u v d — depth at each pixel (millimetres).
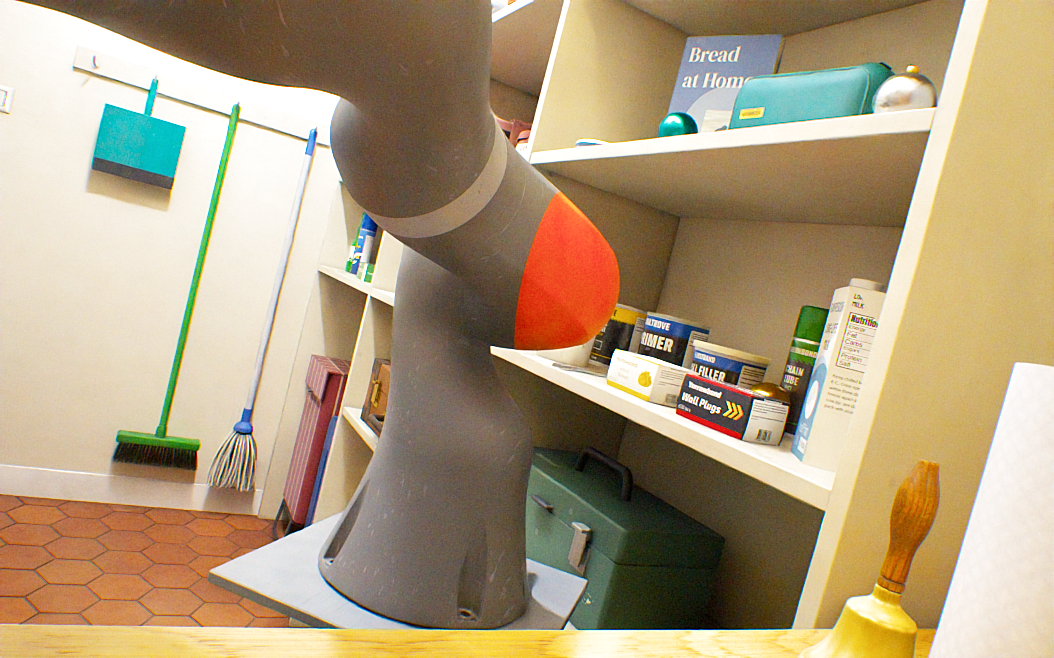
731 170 939
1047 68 631
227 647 344
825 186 893
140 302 2493
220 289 2601
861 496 608
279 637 364
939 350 624
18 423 2386
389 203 555
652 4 1301
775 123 899
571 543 1054
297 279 2715
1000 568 365
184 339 2510
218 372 2642
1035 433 364
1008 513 368
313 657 354
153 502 2605
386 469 755
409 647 387
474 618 727
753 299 1238
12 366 2354
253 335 2677
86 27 2299
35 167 2297
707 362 1045
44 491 2445
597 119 1335
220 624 1972
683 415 867
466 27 412
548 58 1751
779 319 1179
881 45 1108
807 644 529
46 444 2432
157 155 2377
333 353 2778
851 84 820
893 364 599
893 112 646
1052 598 341
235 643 349
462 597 741
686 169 1002
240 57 411
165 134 2370
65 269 2378
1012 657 350
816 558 620
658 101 1387
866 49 1131
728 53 1154
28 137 2277
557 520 1096
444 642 401
